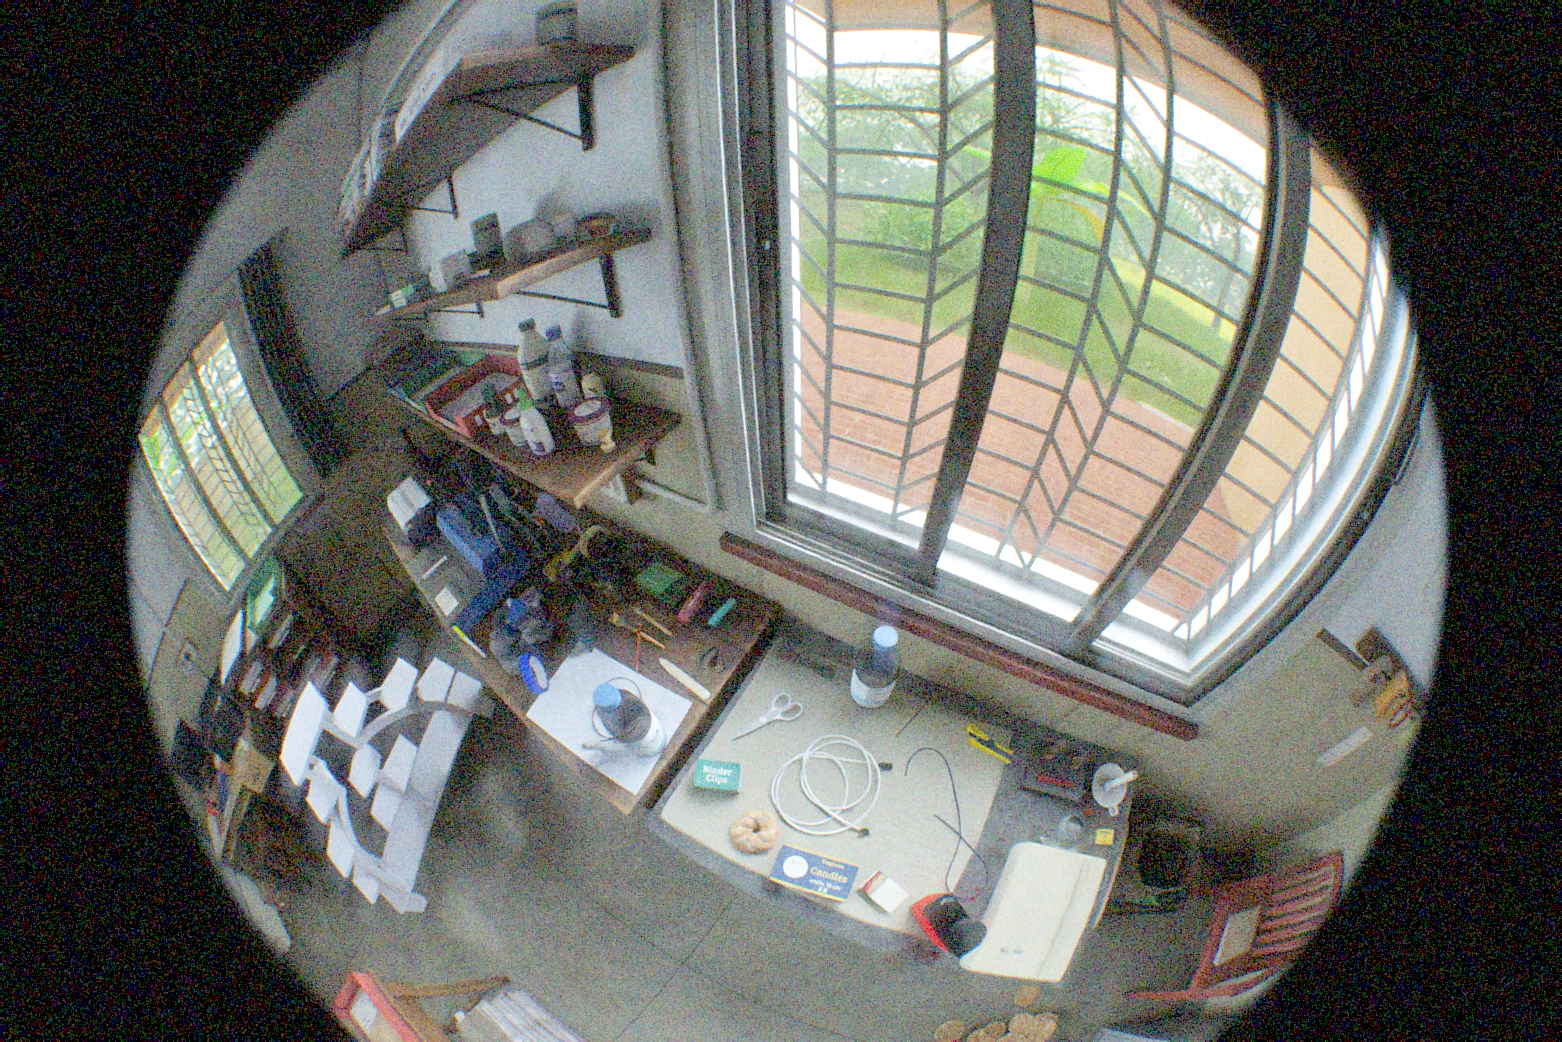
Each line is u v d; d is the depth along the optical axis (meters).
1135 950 0.654
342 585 1.400
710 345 0.600
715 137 0.350
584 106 0.343
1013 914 0.487
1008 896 0.516
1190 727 0.529
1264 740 0.417
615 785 0.724
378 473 1.493
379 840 0.962
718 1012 0.775
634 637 0.964
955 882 0.600
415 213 0.680
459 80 0.139
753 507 0.822
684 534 1.043
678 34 0.231
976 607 0.736
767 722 0.859
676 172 0.406
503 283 0.350
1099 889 0.509
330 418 1.054
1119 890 0.636
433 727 1.346
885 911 0.576
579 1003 0.713
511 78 0.201
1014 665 0.686
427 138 0.245
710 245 0.474
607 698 0.595
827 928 0.560
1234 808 0.576
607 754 0.768
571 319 0.711
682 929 1.018
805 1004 0.808
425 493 1.222
